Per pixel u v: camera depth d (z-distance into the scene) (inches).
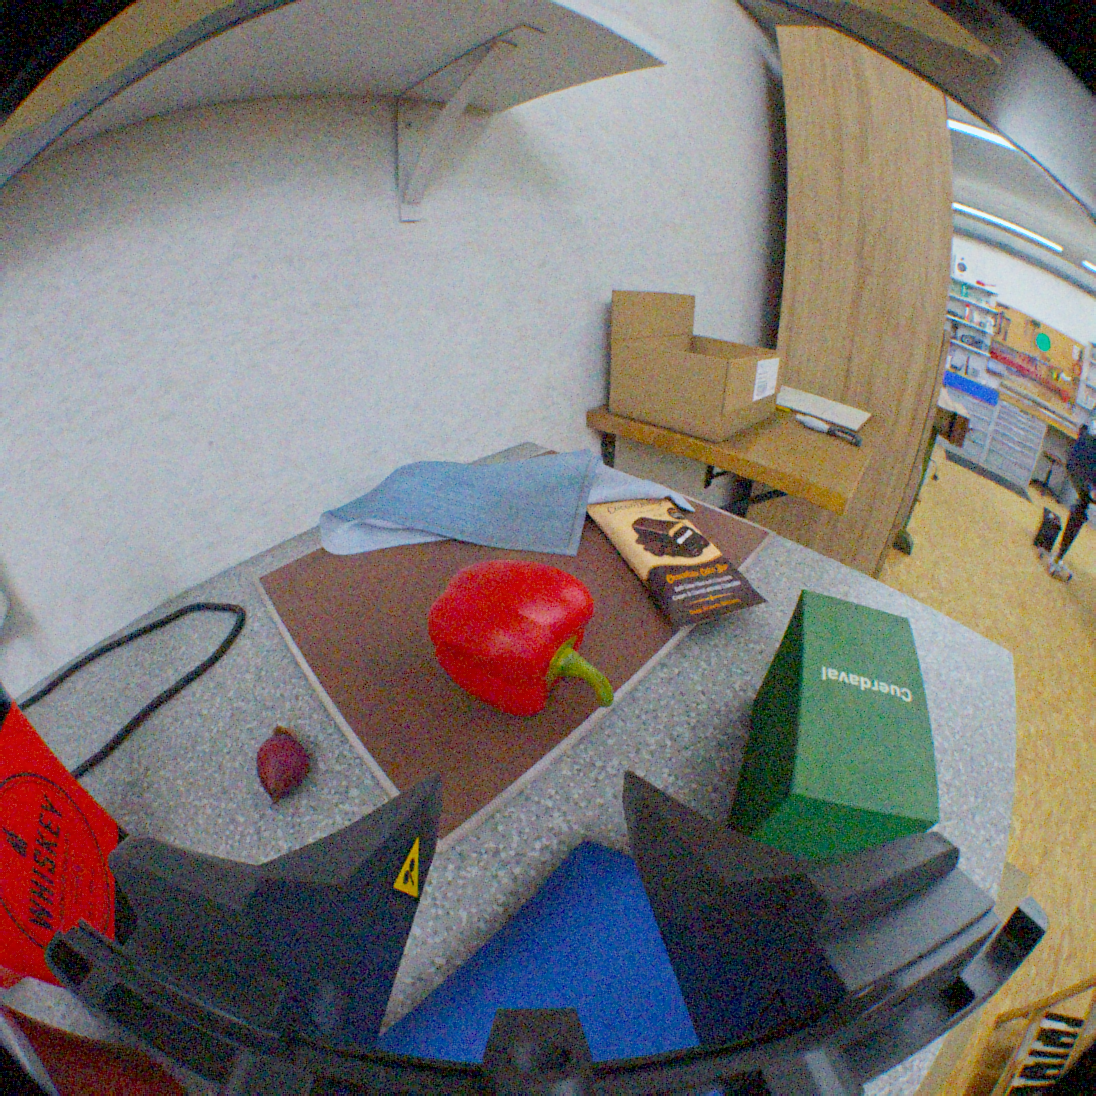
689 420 21.81
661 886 3.15
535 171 15.74
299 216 10.58
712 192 25.20
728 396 19.81
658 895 3.18
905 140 15.82
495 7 4.75
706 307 31.00
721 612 11.07
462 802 7.72
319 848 2.55
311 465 15.57
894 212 21.12
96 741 7.59
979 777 6.64
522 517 15.61
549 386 23.01
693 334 28.24
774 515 44.66
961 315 125.62
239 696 9.65
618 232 21.15
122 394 9.05
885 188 20.31
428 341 16.87
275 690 9.92
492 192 15.06
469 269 16.45
